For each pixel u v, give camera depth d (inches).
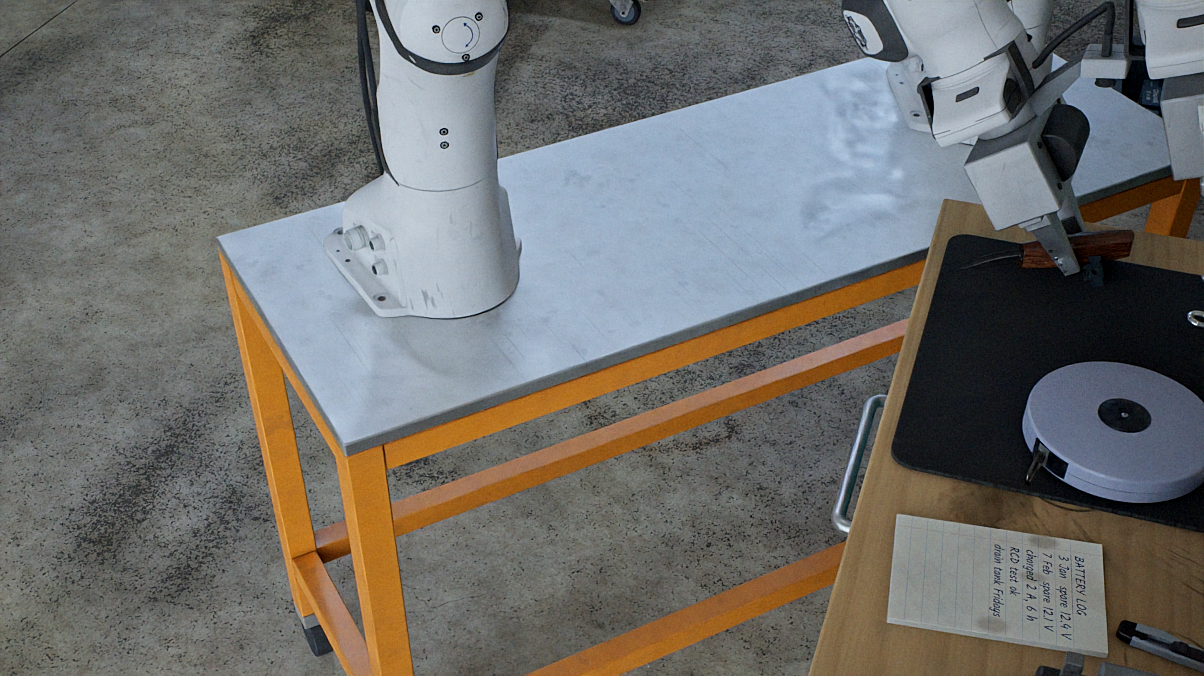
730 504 87.36
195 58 130.88
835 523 46.84
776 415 93.52
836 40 133.20
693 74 128.34
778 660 78.28
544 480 78.77
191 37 134.02
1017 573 40.20
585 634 79.70
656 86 126.70
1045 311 49.41
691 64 129.75
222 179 115.35
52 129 121.37
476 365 54.59
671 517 86.54
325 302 57.62
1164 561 40.85
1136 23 135.64
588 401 94.63
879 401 51.34
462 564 83.69
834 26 135.34
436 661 78.29
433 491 76.57
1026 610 39.17
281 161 117.39
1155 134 67.33
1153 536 41.59
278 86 126.89
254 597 81.82
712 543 84.90
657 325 56.43
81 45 132.87
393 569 56.46
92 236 109.29
